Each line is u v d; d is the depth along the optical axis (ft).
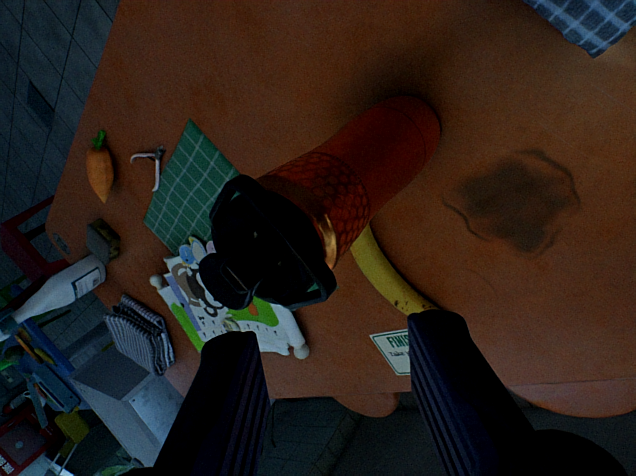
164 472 0.214
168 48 1.618
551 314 1.294
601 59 0.901
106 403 4.418
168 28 1.562
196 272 2.385
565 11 0.704
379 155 0.916
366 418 6.680
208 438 0.236
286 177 0.748
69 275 3.042
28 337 6.912
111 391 4.203
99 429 18.876
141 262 2.833
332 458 6.189
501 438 0.220
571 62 0.933
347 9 1.151
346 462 6.055
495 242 1.272
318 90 1.340
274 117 1.502
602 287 1.161
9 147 9.602
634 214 1.022
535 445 0.200
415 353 0.324
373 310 1.755
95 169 2.233
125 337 3.245
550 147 1.048
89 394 4.713
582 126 0.986
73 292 3.102
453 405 0.236
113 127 2.136
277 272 0.730
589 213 1.078
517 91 1.024
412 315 0.332
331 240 0.747
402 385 1.918
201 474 0.213
